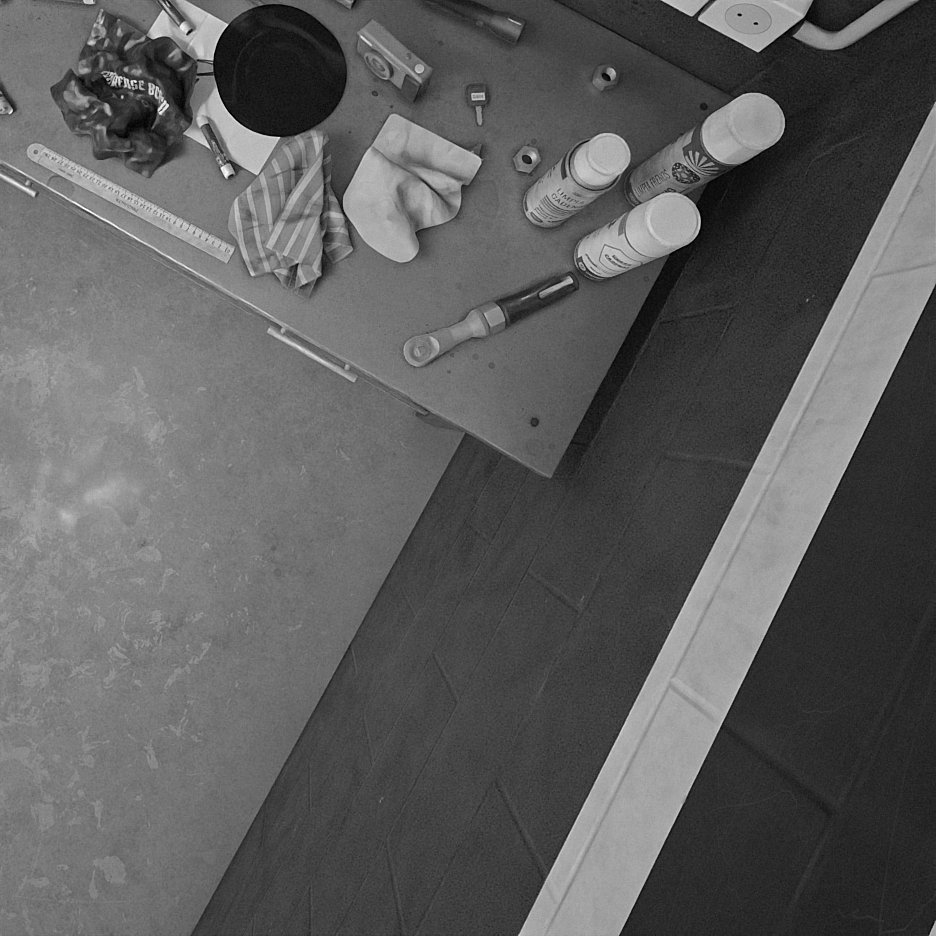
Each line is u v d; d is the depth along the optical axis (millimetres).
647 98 1029
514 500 1221
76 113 971
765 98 772
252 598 1781
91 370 1837
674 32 981
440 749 969
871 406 569
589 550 877
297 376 1840
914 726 407
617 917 532
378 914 882
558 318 994
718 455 730
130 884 1708
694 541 690
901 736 410
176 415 1827
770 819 459
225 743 1744
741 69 978
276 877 1330
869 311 632
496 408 980
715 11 862
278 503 1806
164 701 1753
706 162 826
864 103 835
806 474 596
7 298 1855
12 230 1874
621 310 996
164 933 1698
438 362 986
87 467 1811
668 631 654
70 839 1718
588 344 990
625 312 996
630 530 812
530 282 999
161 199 1007
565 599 867
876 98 816
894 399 551
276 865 1368
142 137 971
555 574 928
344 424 1828
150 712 1750
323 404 1833
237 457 1817
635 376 1027
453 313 993
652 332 1055
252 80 1020
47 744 1740
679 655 623
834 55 876
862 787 416
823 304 701
